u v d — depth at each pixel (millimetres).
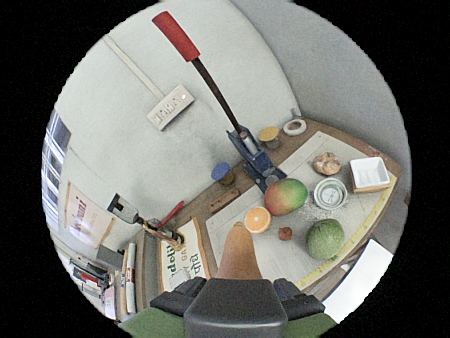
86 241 642
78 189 457
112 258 525
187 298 54
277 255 285
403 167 148
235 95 519
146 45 282
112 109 376
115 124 415
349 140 359
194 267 431
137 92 387
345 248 187
